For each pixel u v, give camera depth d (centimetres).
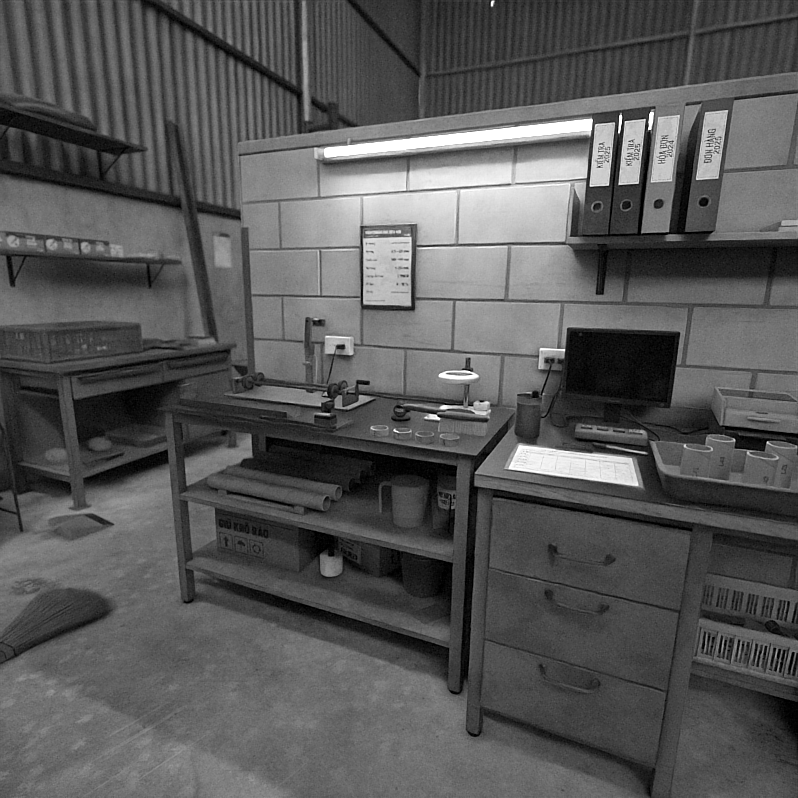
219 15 424.5
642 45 693.8
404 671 167.0
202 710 150.5
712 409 153.7
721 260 157.1
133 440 333.7
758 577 170.3
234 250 467.5
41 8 299.9
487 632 132.3
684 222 138.6
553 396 183.3
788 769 134.4
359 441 154.1
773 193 148.8
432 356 201.7
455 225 188.2
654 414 171.0
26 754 135.6
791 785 130.1
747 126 148.2
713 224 132.1
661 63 687.7
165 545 245.9
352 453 226.1
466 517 144.1
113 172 351.6
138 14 357.4
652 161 134.6
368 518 172.5
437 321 198.0
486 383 195.0
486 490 126.6
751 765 135.4
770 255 152.0
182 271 414.8
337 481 190.7
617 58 706.2
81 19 321.7
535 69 751.5
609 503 112.4
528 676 130.0
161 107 381.7
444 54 798.5
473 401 198.5
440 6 785.0
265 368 236.2
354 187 201.0
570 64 730.7
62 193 321.3
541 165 172.3
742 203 152.3
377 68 687.4
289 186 212.6
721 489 105.3
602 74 719.0
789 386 156.5
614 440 148.6
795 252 149.4
